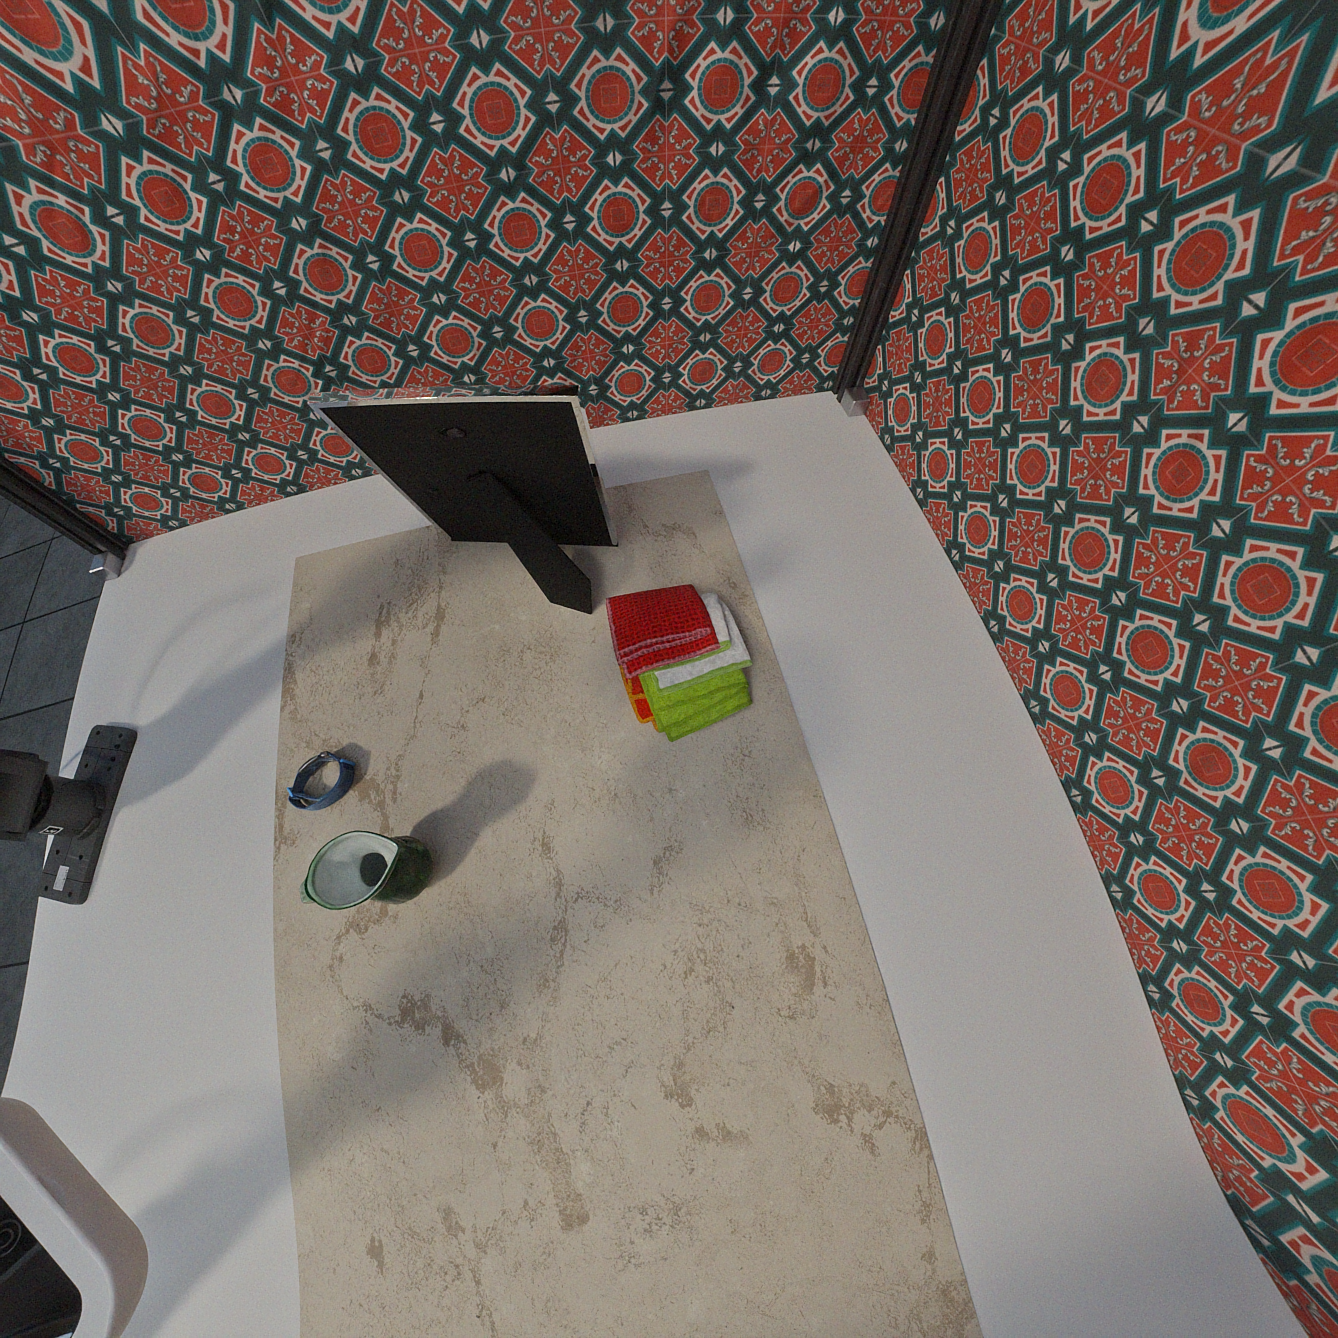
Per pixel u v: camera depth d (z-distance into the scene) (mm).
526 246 429
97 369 397
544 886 423
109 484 512
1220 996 296
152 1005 376
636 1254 307
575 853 434
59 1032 361
